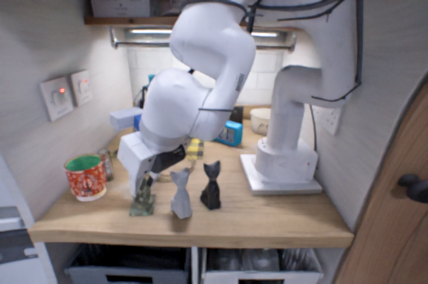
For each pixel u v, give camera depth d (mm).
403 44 356
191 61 316
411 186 355
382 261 473
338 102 433
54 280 535
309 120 682
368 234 442
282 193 558
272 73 975
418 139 350
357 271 490
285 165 555
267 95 1017
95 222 461
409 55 346
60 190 530
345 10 305
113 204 512
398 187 391
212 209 501
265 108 1032
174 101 296
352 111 469
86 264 651
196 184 588
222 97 304
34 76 443
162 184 585
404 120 345
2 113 386
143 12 619
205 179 609
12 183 413
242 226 464
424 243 444
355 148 457
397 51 363
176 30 303
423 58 329
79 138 609
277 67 964
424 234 434
